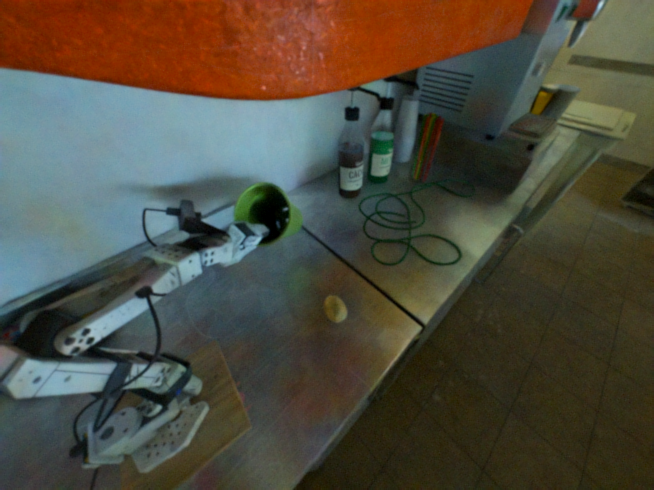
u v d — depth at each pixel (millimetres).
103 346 426
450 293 503
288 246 596
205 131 514
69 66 165
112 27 153
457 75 713
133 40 159
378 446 1039
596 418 1104
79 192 424
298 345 429
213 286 515
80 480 307
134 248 525
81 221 447
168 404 286
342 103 735
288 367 403
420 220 664
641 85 2328
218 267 551
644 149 2516
